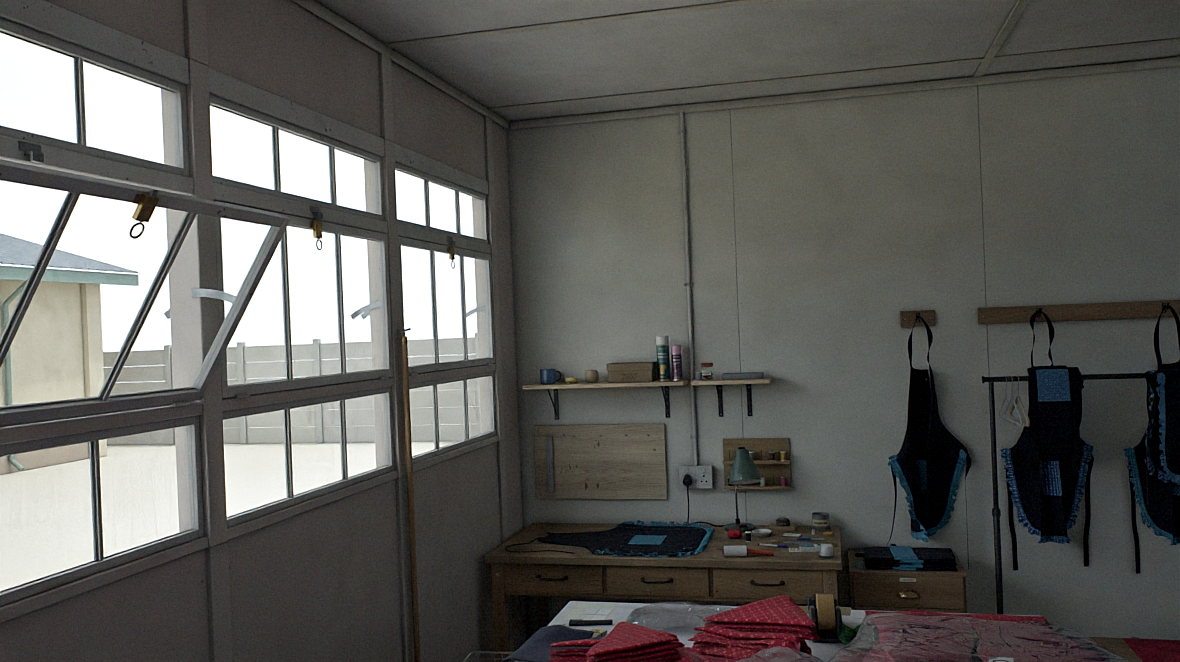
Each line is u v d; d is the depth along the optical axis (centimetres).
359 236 354.9
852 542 488.1
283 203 305.7
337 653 329.5
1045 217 464.3
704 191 504.3
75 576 218.0
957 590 434.1
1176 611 452.4
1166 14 383.8
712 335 504.2
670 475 510.5
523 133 528.3
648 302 512.3
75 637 216.9
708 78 454.5
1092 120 458.7
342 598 334.3
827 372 490.1
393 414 378.5
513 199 530.1
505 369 511.7
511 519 511.7
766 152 496.3
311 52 328.2
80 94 225.8
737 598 428.9
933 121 476.2
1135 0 364.8
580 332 521.7
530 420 529.2
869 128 483.7
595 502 520.7
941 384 476.8
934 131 476.2
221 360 271.4
